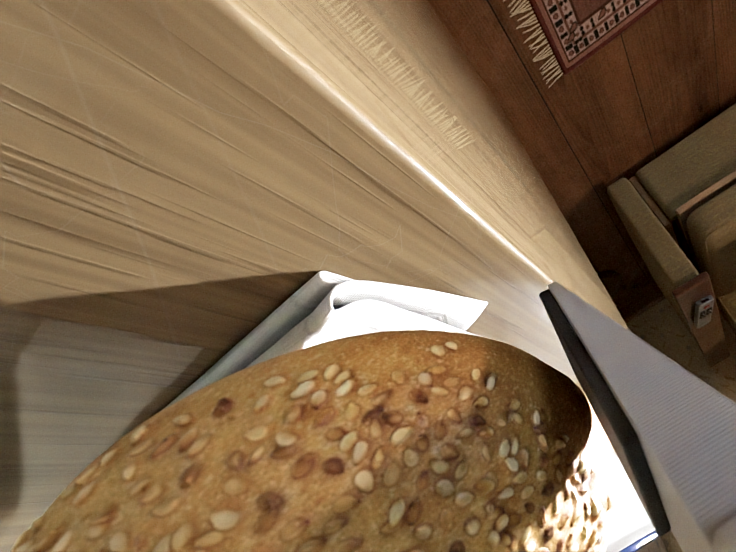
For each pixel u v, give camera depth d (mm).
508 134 621
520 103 1063
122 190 95
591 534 64
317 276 127
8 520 157
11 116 80
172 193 99
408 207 125
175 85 85
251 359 139
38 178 88
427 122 208
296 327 127
